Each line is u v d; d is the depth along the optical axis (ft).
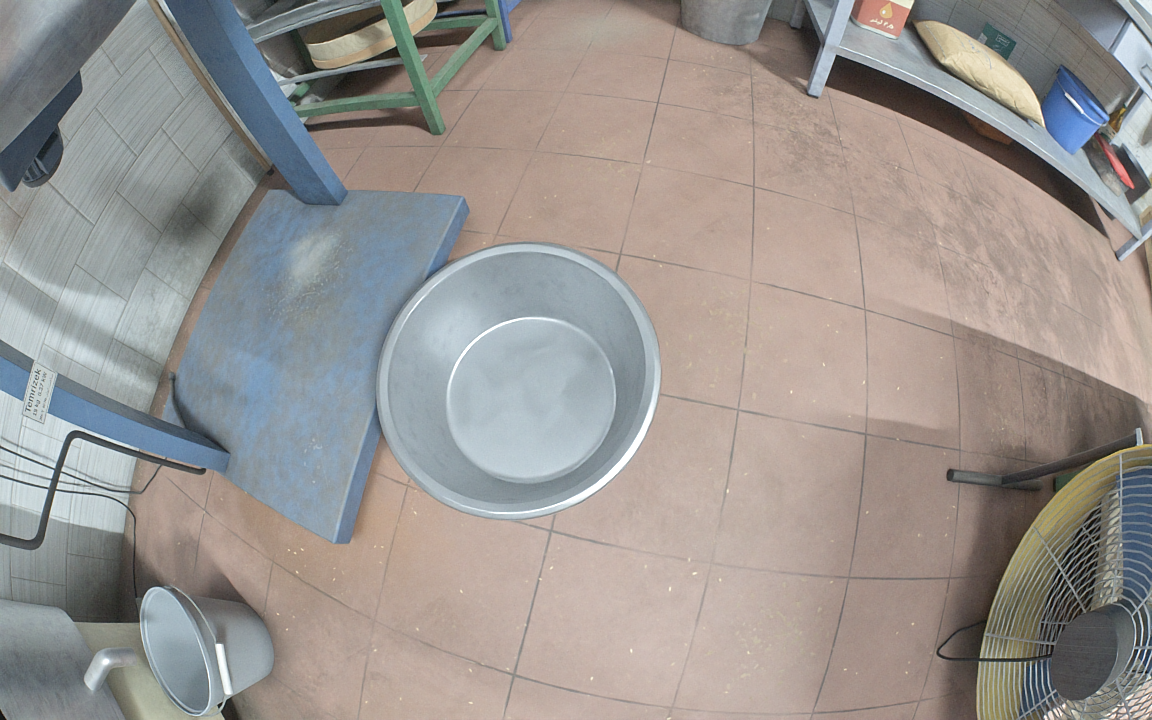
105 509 1.728
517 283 2.233
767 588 1.831
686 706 1.611
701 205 2.724
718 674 1.671
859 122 3.120
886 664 1.558
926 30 2.656
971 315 2.335
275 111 1.733
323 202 2.571
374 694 1.639
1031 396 2.056
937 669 1.469
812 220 2.661
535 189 2.835
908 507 1.906
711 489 2.050
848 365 2.255
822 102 3.220
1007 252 2.549
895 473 1.991
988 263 2.505
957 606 1.613
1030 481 1.764
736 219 2.672
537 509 1.593
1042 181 2.976
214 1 0.976
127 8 0.363
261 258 2.471
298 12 2.073
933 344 2.271
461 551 1.977
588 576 1.915
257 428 1.986
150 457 1.339
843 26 2.432
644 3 4.065
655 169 2.865
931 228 2.636
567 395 2.263
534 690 1.682
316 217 2.564
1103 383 1.986
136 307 2.101
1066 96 1.908
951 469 1.909
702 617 1.801
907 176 2.855
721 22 3.360
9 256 0.725
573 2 4.132
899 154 2.964
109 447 1.065
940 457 1.991
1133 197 2.165
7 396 0.791
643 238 2.634
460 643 1.785
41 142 0.524
